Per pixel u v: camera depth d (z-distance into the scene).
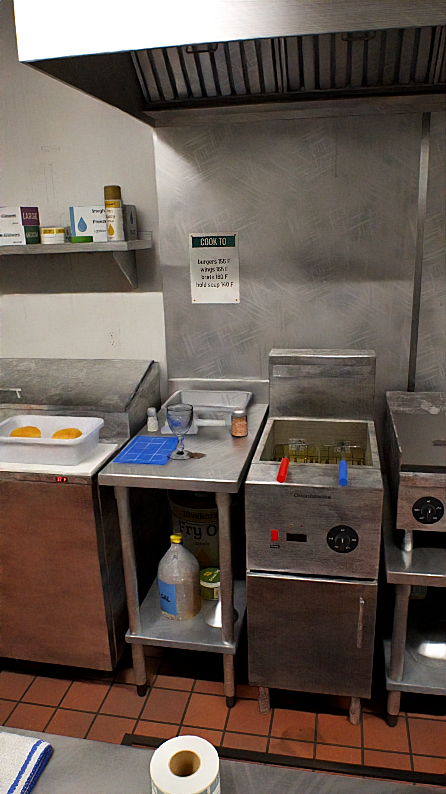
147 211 2.333
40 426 2.050
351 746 1.853
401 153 2.096
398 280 2.227
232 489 1.722
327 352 2.210
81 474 1.815
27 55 1.285
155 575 2.489
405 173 2.113
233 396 2.397
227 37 1.201
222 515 1.793
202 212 2.289
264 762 1.803
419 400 2.233
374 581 1.726
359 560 1.714
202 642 1.948
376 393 2.371
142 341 2.499
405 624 1.794
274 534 1.735
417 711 1.979
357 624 1.757
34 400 2.205
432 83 1.925
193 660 2.257
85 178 2.340
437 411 2.233
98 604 1.947
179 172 2.261
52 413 2.170
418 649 1.940
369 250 2.215
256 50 1.873
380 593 2.309
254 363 2.430
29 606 2.006
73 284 2.482
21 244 2.201
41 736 0.854
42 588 1.972
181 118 2.192
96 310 2.497
